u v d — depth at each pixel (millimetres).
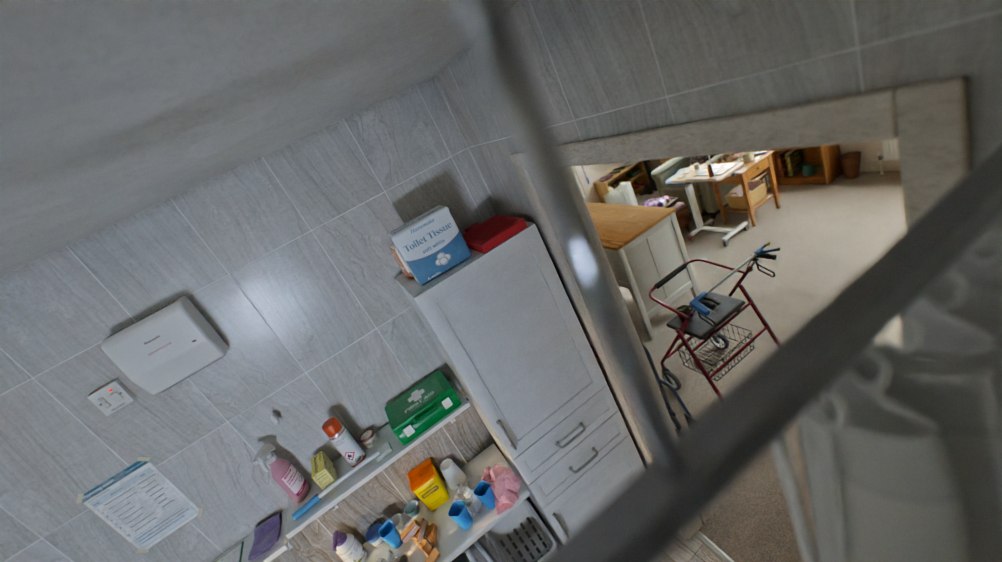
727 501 2178
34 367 1292
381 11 574
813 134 586
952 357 249
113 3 286
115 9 293
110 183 778
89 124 466
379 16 590
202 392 1490
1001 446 243
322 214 1553
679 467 181
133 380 1312
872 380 269
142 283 1367
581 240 141
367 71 921
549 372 1665
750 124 655
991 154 283
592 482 1864
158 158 770
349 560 1722
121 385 1376
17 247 937
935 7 436
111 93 417
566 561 173
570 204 136
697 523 2108
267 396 1581
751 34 597
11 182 523
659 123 825
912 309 300
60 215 835
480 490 1728
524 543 2162
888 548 260
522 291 1552
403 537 1706
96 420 1378
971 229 246
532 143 128
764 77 614
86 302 1317
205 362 1407
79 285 1303
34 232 871
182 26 359
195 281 1426
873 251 3298
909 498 233
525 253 1531
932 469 221
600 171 6705
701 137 743
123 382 1390
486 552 2083
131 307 1366
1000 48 414
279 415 1609
